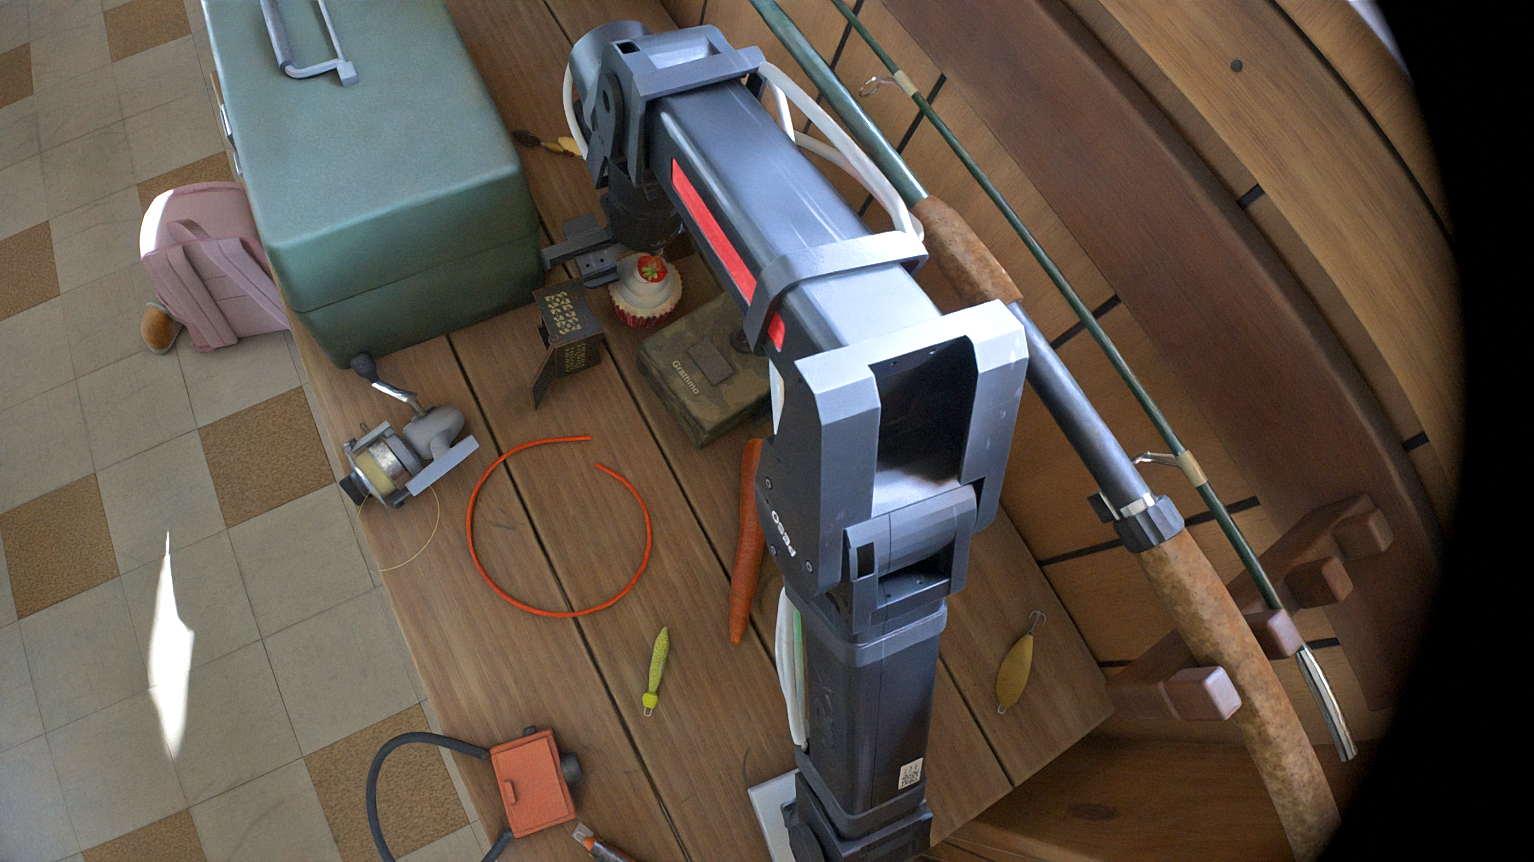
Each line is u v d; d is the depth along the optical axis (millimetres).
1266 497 377
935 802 547
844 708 336
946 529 285
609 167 468
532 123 767
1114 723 609
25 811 1135
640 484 628
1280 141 300
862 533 275
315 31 549
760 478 309
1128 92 373
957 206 558
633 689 565
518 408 646
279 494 1402
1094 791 533
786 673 394
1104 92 380
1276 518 374
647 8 847
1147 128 365
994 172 510
